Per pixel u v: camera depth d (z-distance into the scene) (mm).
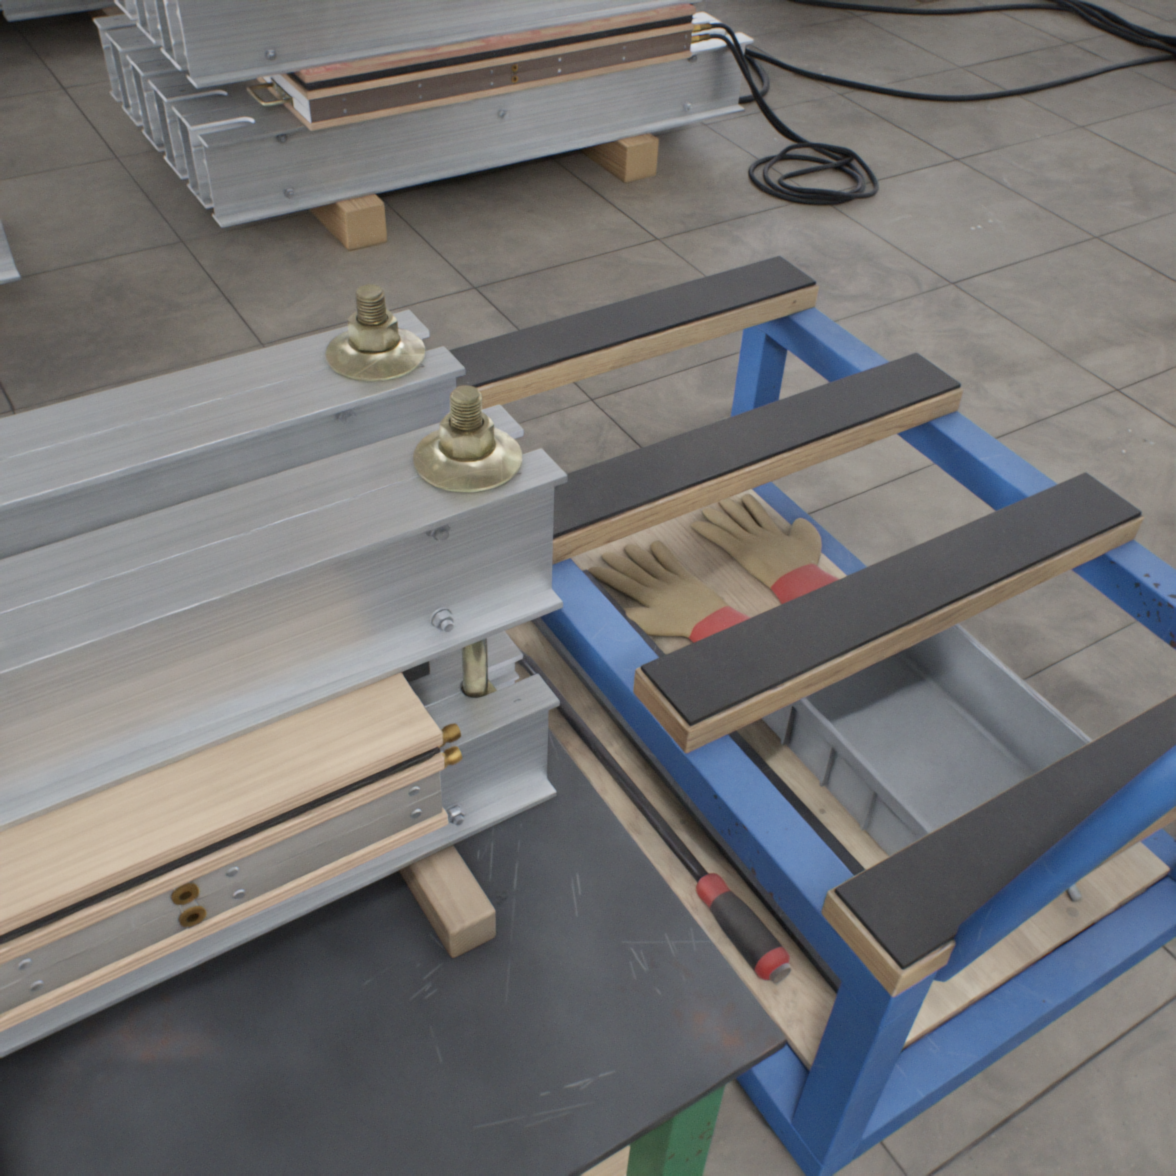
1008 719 1558
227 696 779
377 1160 851
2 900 692
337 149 2834
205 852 742
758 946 1324
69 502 795
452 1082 893
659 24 3022
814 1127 1189
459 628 854
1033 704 1513
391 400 886
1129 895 1436
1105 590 1405
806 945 1355
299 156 2795
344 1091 885
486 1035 920
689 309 1647
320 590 767
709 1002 948
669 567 1790
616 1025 931
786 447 1435
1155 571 1369
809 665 1184
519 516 824
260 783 758
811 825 1471
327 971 951
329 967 954
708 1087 900
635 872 1030
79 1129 856
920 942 972
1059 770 1105
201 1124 863
